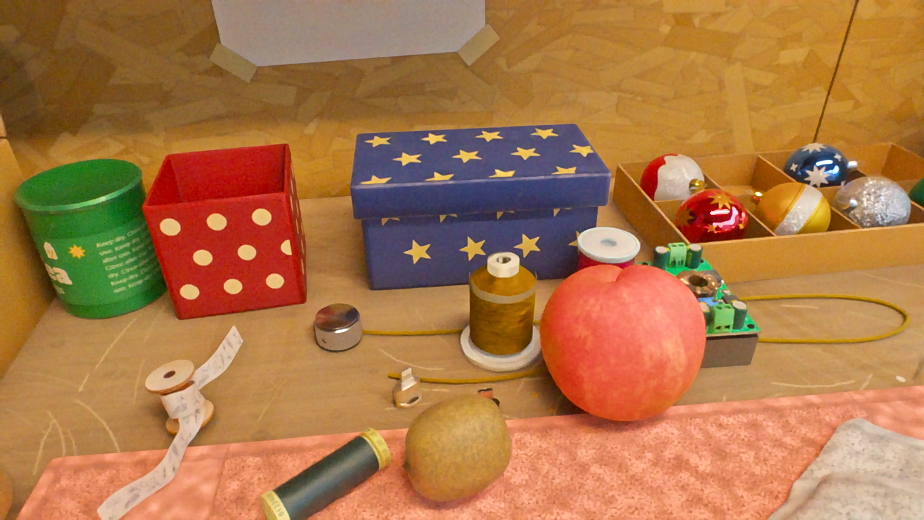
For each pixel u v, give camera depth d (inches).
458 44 20.26
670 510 11.21
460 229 16.60
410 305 16.85
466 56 20.48
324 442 12.65
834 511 9.38
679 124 22.77
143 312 16.78
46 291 16.98
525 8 19.96
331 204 21.94
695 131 23.00
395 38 19.92
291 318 16.45
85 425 13.40
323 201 22.14
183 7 18.74
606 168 16.18
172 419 13.08
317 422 13.37
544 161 16.59
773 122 23.20
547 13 20.12
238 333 15.56
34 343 15.76
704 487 11.61
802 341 15.21
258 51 19.62
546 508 11.28
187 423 12.66
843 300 16.73
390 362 14.94
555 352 12.39
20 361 15.19
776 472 11.86
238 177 18.08
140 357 15.24
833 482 10.50
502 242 16.93
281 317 16.50
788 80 22.38
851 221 17.70
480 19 19.93
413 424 10.92
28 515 11.34
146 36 19.04
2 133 15.81
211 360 14.37
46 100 19.67
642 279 12.16
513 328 14.20
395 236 16.54
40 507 11.48
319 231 20.33
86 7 18.43
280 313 16.65
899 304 16.54
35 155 20.54
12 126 19.96
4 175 15.56
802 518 9.30
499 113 21.72
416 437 10.62
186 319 16.46
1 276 15.02
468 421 10.63
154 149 20.91
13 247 15.64
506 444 10.92
